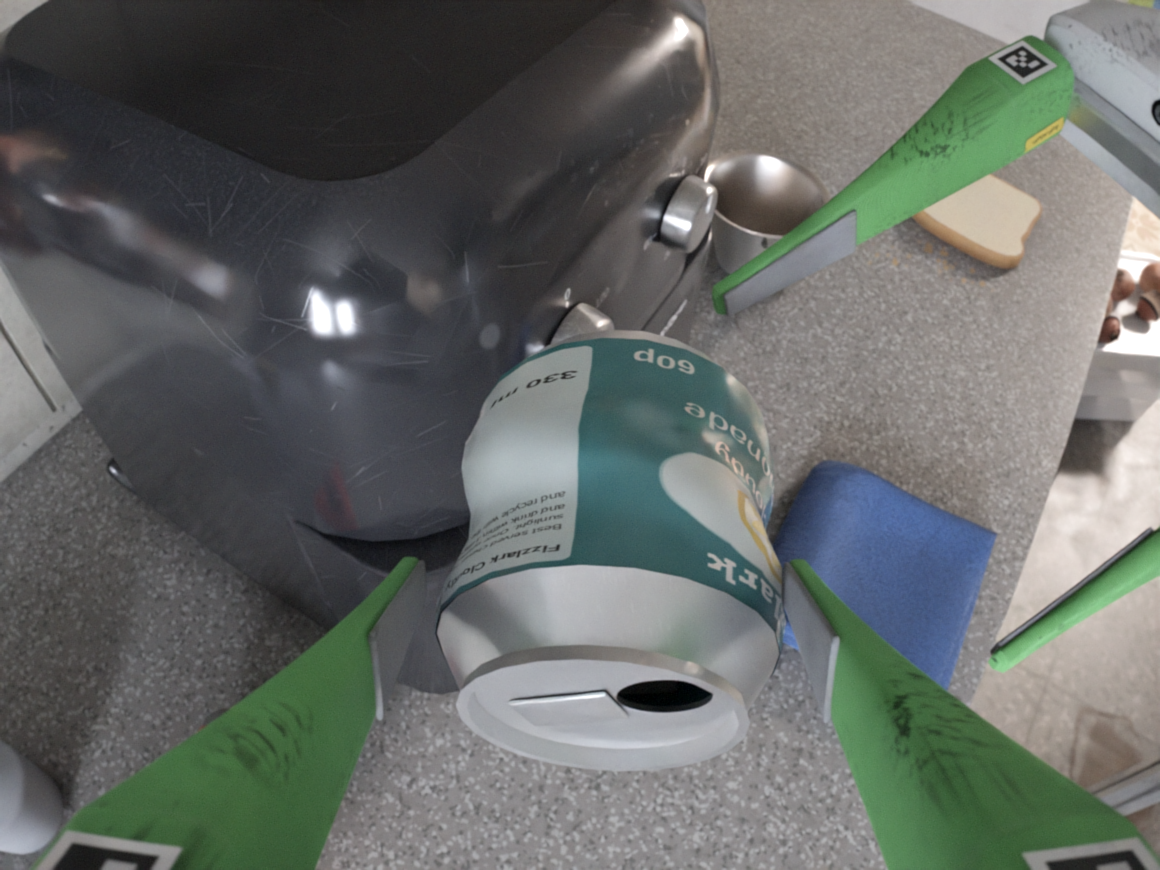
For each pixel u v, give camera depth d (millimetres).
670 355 174
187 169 245
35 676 445
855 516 528
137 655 460
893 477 568
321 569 360
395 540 331
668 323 440
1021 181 781
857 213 197
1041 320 669
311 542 339
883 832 100
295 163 241
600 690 154
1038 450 590
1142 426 1804
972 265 701
